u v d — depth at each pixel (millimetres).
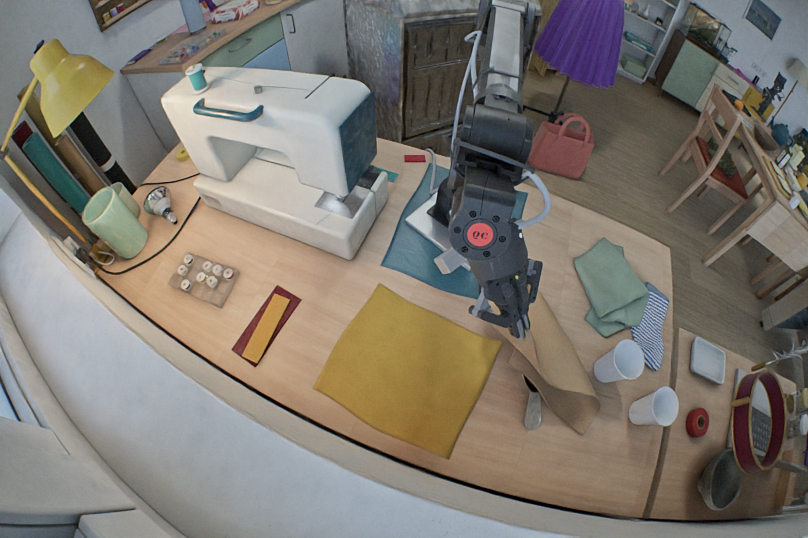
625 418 480
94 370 245
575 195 1728
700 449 453
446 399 507
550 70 2499
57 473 113
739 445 305
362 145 471
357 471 236
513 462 456
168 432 228
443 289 601
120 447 212
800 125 1624
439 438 476
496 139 296
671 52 2157
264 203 584
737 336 1295
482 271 380
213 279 583
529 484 436
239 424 239
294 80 425
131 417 229
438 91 1326
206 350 531
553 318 549
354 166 474
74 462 143
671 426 488
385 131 1554
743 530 192
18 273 295
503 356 543
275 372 520
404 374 526
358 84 419
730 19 1482
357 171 492
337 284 602
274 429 251
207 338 542
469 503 269
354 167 475
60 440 167
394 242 647
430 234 642
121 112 1058
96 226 491
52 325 263
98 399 231
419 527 205
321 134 396
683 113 2475
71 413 218
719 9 1491
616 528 270
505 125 291
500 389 515
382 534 202
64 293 285
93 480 144
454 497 282
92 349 256
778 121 1867
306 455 231
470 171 310
